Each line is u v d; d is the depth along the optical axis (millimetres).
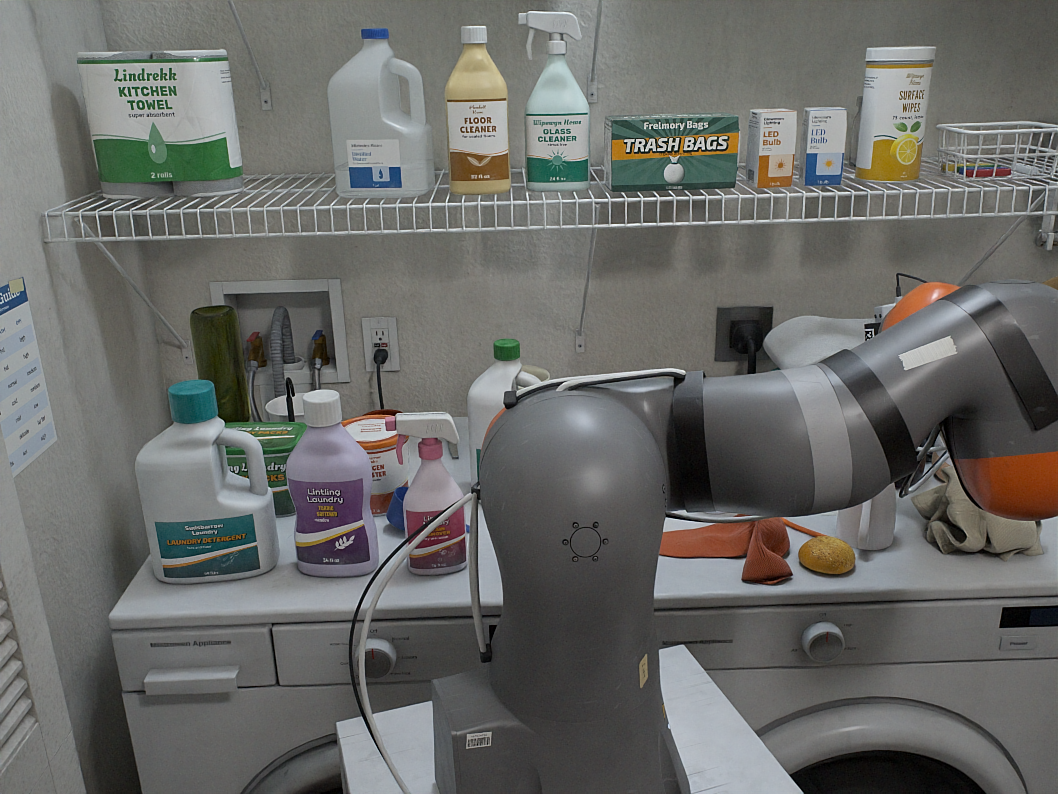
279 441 1516
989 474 864
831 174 1550
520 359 2008
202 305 1945
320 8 1757
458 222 1903
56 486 1517
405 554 905
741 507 882
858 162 1599
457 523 1341
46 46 1535
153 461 1289
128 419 1806
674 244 1933
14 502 1076
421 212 1893
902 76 1508
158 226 1886
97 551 1657
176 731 1355
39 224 1490
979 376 830
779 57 1814
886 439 828
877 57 1520
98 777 1638
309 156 1848
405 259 1925
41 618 1129
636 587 821
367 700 949
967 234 1946
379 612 1295
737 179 1690
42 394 1479
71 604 1556
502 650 894
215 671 1303
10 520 1067
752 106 1843
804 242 1941
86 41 1682
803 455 825
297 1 1751
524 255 1931
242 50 1778
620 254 1937
